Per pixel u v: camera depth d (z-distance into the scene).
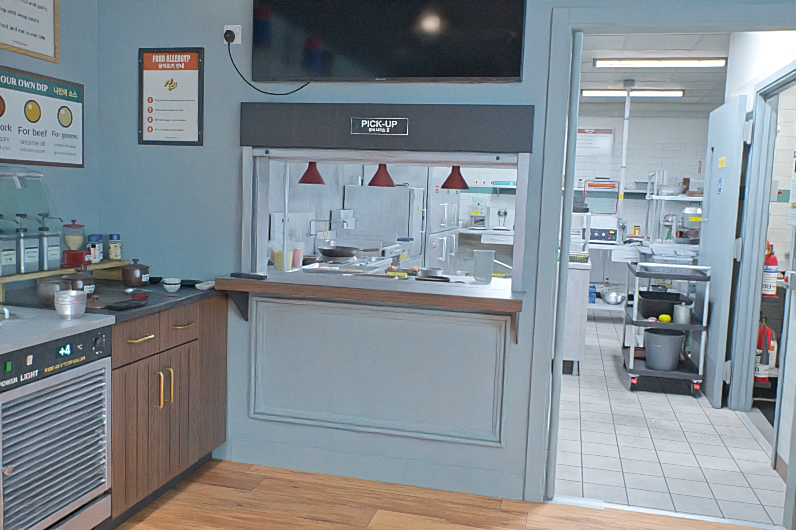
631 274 9.533
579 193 10.279
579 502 3.206
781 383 3.654
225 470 3.417
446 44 3.033
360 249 6.409
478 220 10.313
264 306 3.423
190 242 3.494
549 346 3.126
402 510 3.060
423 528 2.903
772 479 3.571
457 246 9.891
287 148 3.287
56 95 3.243
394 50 3.087
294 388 3.431
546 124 3.036
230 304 3.472
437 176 8.127
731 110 4.778
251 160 3.318
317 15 3.155
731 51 5.424
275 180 5.704
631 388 5.132
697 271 5.403
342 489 3.252
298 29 3.181
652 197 5.812
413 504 3.123
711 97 9.219
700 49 6.379
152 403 2.864
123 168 3.545
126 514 2.864
